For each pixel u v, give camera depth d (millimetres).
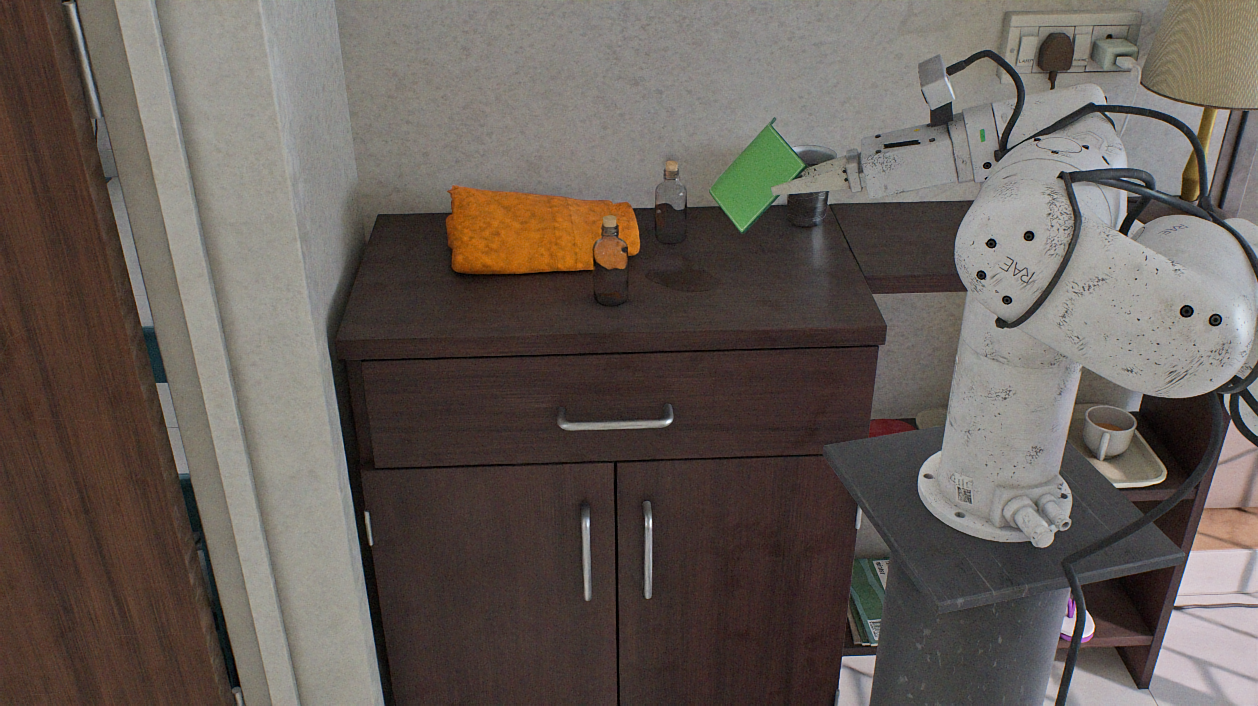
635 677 1540
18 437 1171
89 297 1093
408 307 1327
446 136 1506
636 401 1322
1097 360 787
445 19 1431
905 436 1081
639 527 1414
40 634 1305
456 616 1472
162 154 1053
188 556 1264
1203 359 753
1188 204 842
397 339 1266
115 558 1251
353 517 1335
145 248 1111
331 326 1345
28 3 956
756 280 1380
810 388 1324
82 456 1184
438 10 1425
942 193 1578
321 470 1250
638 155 1531
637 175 1545
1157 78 1384
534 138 1513
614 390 1313
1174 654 1846
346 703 1426
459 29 1438
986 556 936
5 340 1115
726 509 1406
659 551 1434
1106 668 1821
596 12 1435
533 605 1469
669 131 1516
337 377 1370
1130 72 1473
